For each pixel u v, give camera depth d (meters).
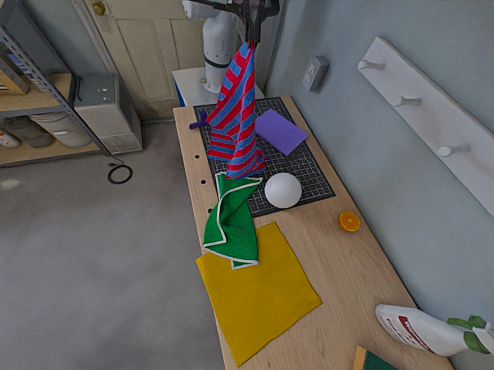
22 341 1.077
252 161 0.646
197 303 1.259
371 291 0.594
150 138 1.844
